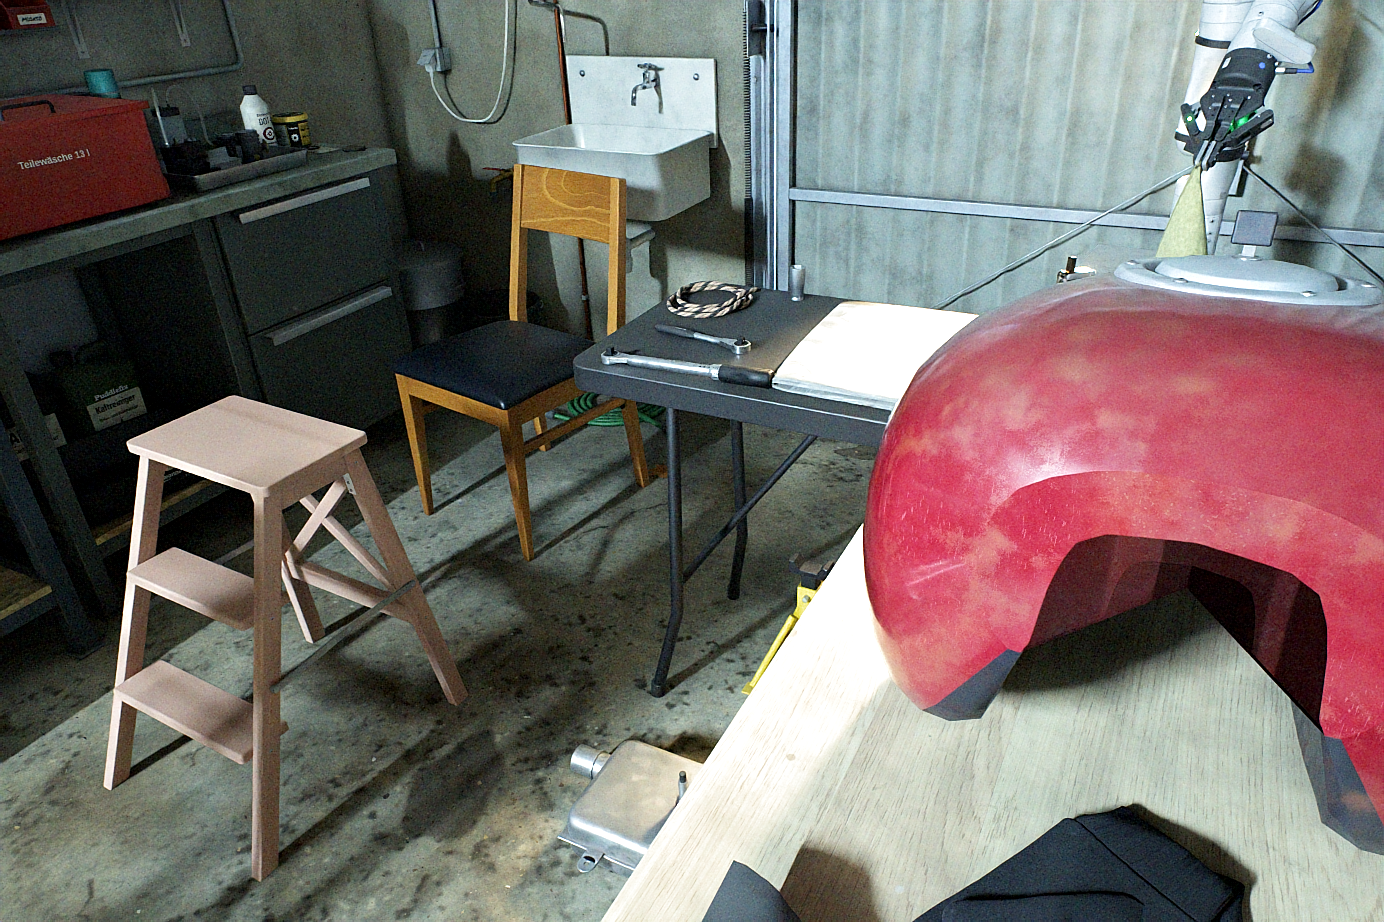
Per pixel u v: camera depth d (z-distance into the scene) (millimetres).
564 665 2058
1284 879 677
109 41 2575
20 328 2512
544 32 3022
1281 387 548
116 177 2081
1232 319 597
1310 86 2203
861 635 921
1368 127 2189
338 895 1585
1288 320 592
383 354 2858
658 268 3215
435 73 3280
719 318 1775
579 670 2042
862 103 2663
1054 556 600
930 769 773
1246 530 545
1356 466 524
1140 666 870
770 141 2766
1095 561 589
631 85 2944
